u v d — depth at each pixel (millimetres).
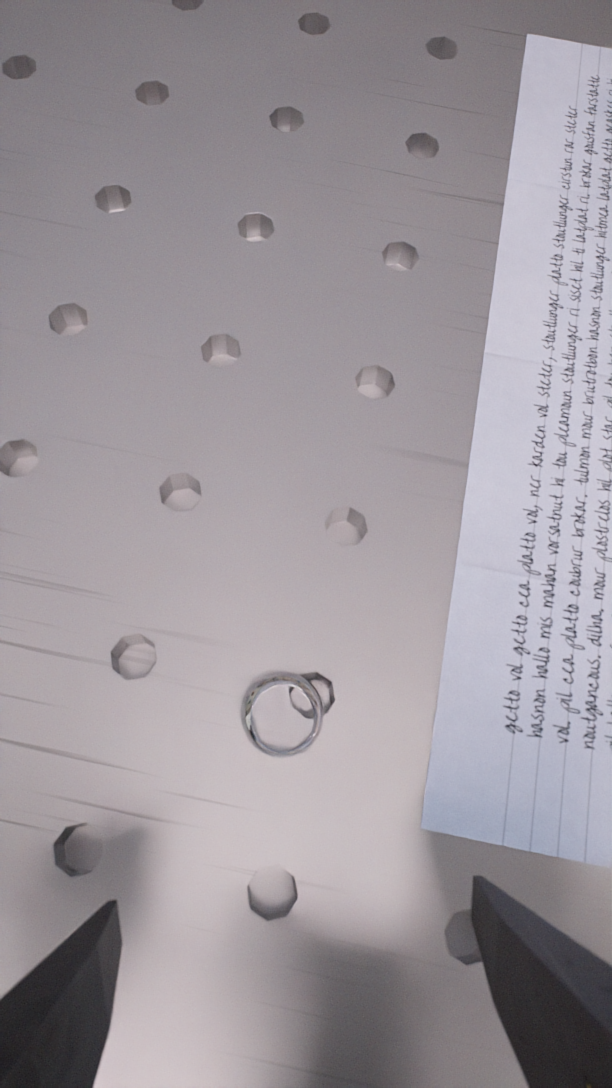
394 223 274
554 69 302
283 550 230
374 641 222
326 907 198
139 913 196
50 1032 107
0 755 207
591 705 218
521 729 215
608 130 293
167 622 221
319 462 241
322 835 204
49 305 256
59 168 275
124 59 294
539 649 223
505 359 256
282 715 214
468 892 201
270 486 237
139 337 253
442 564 231
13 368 247
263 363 252
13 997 110
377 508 236
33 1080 102
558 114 294
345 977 193
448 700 217
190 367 250
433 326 260
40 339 251
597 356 258
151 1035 187
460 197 279
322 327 258
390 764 211
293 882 211
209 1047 187
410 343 257
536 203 279
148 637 220
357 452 242
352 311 260
